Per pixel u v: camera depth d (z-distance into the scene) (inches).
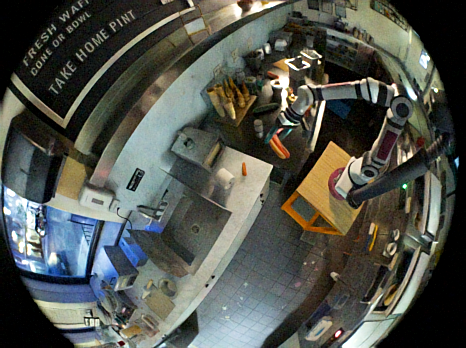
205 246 28.65
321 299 36.66
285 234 55.12
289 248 52.25
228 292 50.88
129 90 16.59
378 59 36.35
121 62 16.34
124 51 15.33
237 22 19.17
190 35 20.23
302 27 53.81
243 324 41.22
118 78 17.74
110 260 25.21
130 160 26.83
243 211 29.50
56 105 9.41
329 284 38.84
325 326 17.79
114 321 16.81
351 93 8.71
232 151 35.43
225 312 46.35
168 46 20.86
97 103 16.39
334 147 27.09
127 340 16.71
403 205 18.52
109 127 14.08
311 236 52.07
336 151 26.64
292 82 38.87
